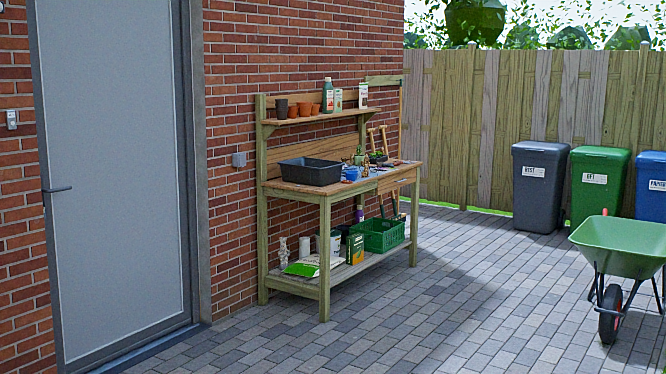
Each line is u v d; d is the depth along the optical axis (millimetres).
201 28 3618
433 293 4567
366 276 4902
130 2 3335
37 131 2960
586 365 3524
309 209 4763
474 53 6706
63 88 3064
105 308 3436
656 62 5787
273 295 4508
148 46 3470
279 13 4181
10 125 2696
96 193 3297
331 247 4548
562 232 6206
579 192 5820
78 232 3233
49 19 2960
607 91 6056
